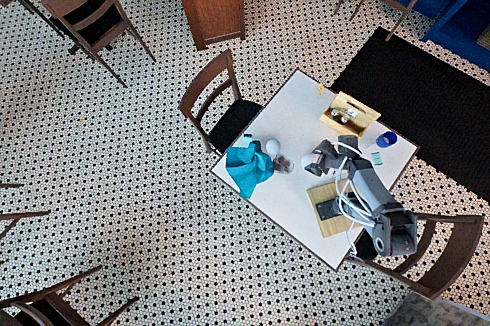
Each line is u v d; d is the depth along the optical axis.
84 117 1.941
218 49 2.065
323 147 0.803
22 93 2.012
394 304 1.546
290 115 1.088
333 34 2.070
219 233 1.687
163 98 1.963
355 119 1.003
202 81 1.129
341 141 0.805
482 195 1.694
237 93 1.400
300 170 1.024
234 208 1.727
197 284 1.609
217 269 1.628
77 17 1.624
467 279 1.571
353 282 1.584
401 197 1.711
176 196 1.760
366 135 1.054
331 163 0.857
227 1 1.683
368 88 1.926
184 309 1.573
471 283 1.564
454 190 1.713
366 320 1.528
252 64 2.018
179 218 1.720
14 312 1.600
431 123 1.837
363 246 1.215
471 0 1.944
